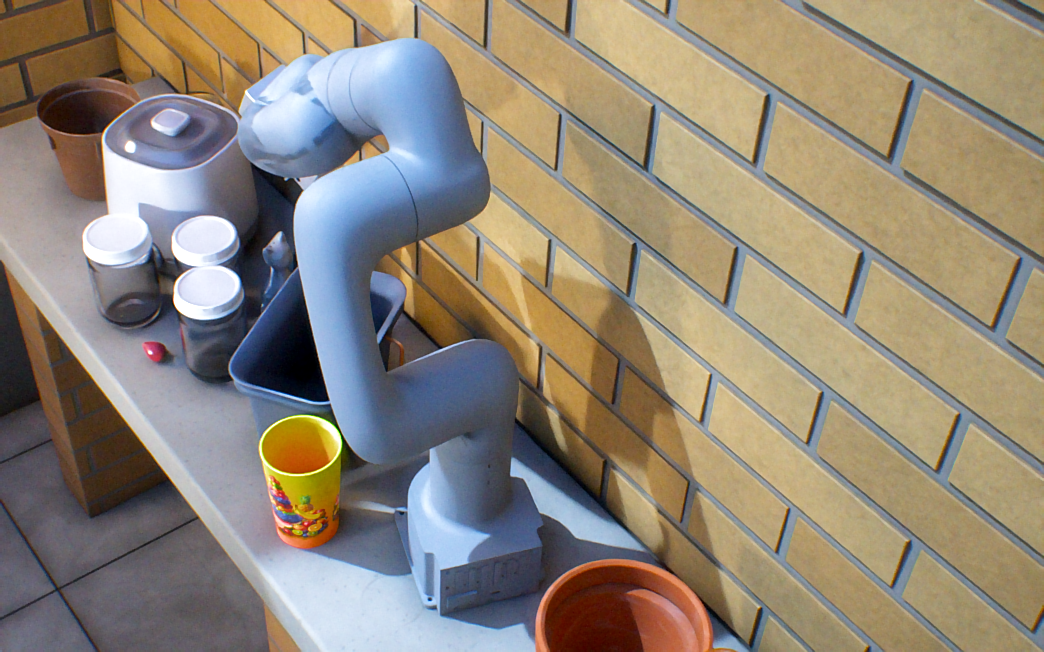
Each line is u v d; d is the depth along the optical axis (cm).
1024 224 89.2
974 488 102.7
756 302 114.5
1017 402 95.9
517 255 142.8
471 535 136.1
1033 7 82.3
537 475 152.2
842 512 116.5
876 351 105.5
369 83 114.6
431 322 165.8
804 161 103.1
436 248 157.6
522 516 138.2
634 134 118.5
